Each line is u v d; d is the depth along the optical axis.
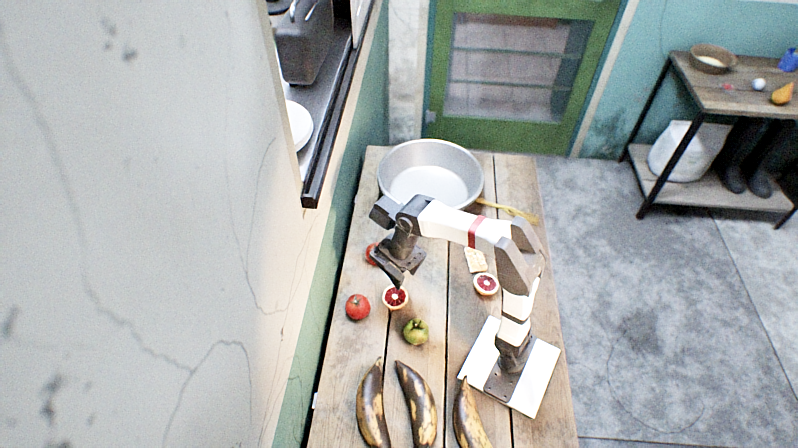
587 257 2.406
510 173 1.629
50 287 0.293
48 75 0.279
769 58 2.293
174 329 0.454
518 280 0.850
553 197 2.688
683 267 2.376
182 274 0.463
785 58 2.187
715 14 2.177
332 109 1.130
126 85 0.354
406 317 1.249
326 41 1.170
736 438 1.822
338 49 1.253
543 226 1.471
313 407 1.144
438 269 1.354
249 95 0.603
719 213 2.633
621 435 1.825
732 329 2.144
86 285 0.326
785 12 2.140
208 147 0.499
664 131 2.527
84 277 0.323
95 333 0.339
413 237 1.025
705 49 2.257
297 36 1.012
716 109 1.997
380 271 1.346
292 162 0.843
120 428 0.376
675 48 2.323
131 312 0.382
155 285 0.415
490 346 1.186
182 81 0.435
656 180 2.578
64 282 0.305
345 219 1.458
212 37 0.487
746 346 2.088
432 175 1.610
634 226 2.554
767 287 2.303
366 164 1.644
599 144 2.826
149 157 0.392
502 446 1.038
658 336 2.115
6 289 0.260
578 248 2.444
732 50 2.304
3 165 0.253
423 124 2.826
